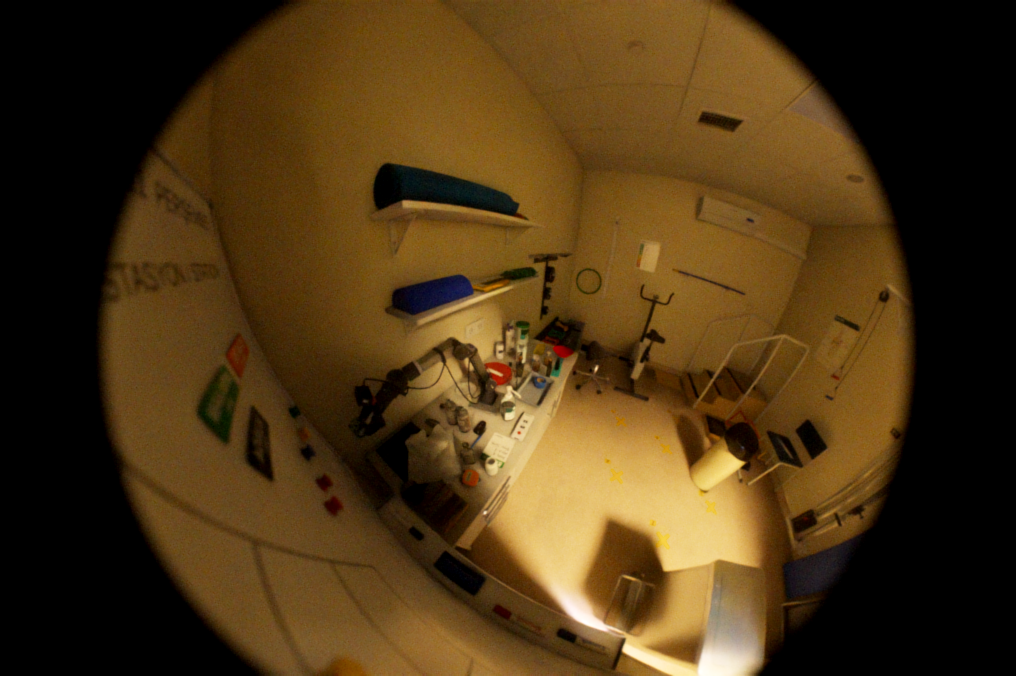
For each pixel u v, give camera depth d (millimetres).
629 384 2284
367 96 232
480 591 247
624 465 1345
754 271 1271
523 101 695
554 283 2156
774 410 1059
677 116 549
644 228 1949
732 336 1733
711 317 1857
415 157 466
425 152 483
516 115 717
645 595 418
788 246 818
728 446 838
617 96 587
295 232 289
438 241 710
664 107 525
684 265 1846
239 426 91
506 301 1343
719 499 852
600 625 398
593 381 2231
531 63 455
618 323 2720
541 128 946
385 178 372
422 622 90
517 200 1053
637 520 930
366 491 505
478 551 839
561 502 1133
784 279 1009
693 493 982
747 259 1283
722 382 1788
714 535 635
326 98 161
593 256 2507
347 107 217
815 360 612
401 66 225
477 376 900
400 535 337
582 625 166
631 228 2044
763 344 1442
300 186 248
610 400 2046
